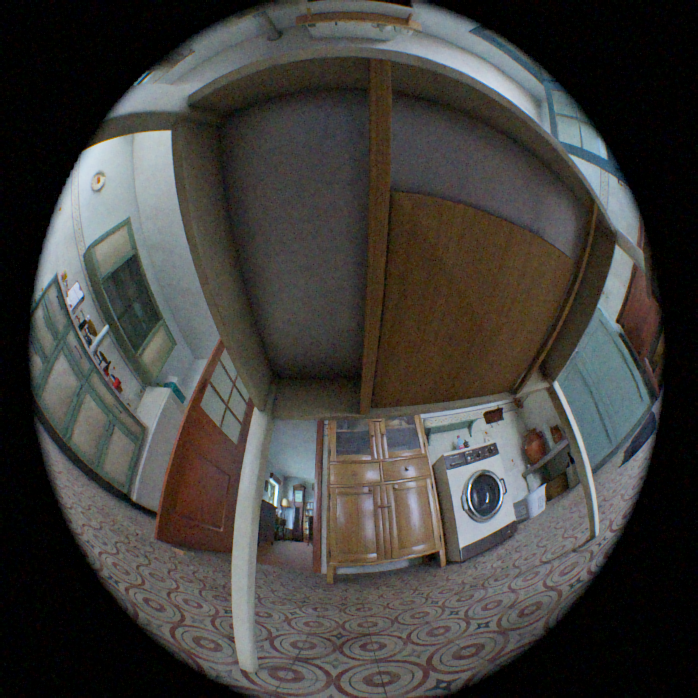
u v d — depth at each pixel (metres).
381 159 0.162
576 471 0.776
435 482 1.463
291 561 1.614
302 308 0.412
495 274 0.262
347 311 0.421
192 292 2.170
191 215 0.178
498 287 0.277
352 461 1.529
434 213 0.213
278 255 0.335
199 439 1.319
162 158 0.920
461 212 0.207
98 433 0.610
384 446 1.608
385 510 1.249
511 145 0.163
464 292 0.288
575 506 0.382
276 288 0.379
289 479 7.377
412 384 0.436
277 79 0.100
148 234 1.476
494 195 0.244
